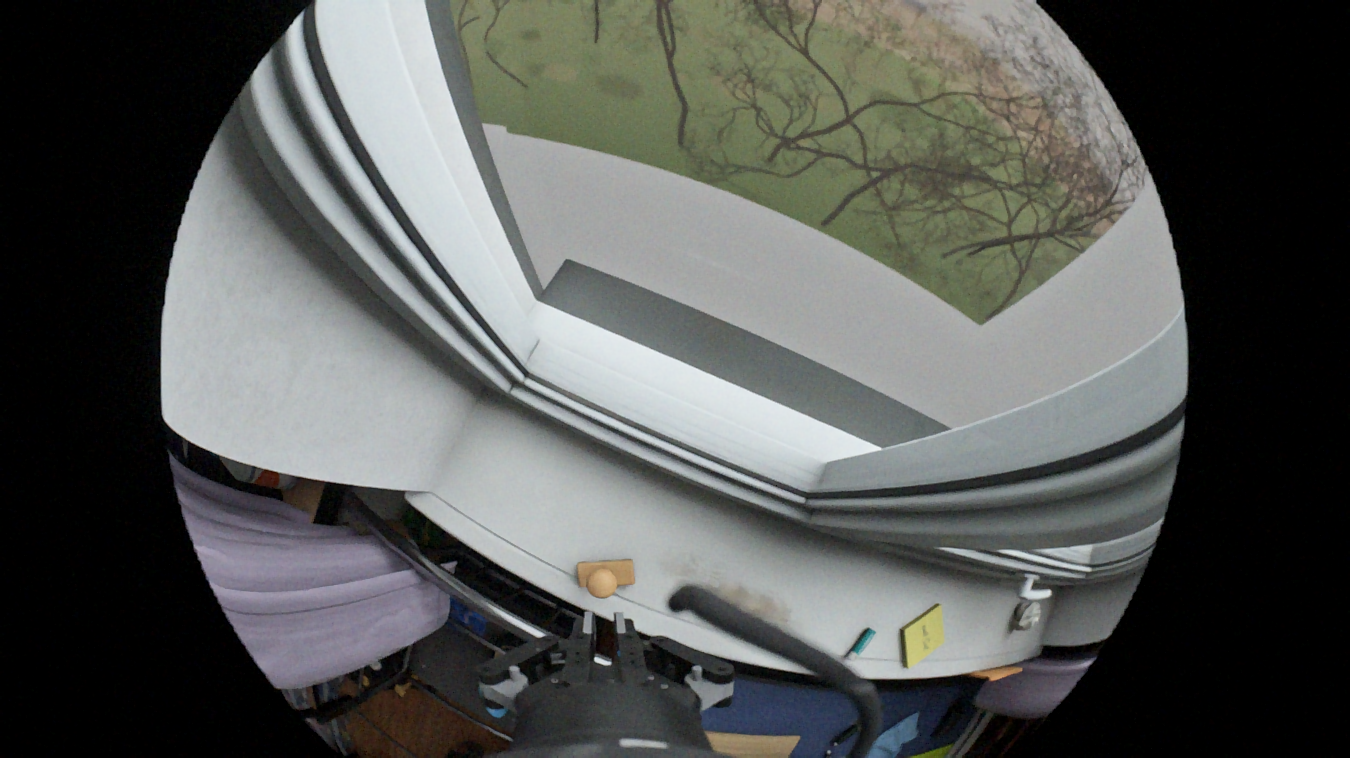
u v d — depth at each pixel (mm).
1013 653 279
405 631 239
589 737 58
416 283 163
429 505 331
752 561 350
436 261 152
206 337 55
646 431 313
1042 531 81
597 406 317
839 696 409
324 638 120
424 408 287
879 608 333
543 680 111
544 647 141
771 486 308
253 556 92
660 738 62
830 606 333
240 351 85
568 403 318
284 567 125
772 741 364
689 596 52
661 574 337
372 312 189
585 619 187
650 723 69
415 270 145
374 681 448
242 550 81
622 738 59
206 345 56
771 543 359
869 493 212
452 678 499
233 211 53
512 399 374
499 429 375
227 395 77
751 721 390
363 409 206
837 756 342
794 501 306
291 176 63
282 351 119
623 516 357
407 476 285
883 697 401
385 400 230
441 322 198
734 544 356
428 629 287
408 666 482
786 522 369
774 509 316
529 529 339
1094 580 208
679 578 337
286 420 130
